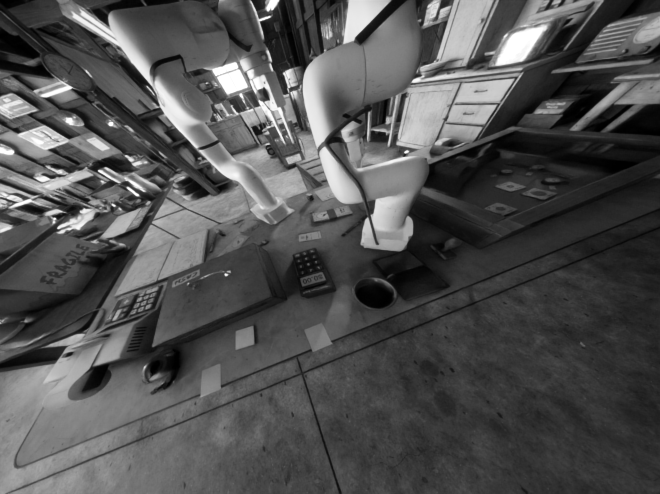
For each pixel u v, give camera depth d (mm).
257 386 838
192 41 276
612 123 1082
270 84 385
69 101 3189
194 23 266
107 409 341
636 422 530
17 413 1046
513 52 1020
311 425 700
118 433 845
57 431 335
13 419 1026
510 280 887
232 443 720
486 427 592
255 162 3564
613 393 577
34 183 4014
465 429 600
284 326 369
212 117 4037
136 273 633
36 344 518
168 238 2157
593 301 751
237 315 349
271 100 416
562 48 1040
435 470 557
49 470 810
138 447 788
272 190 2388
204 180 2582
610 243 892
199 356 369
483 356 716
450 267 369
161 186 1465
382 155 2298
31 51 2656
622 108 1072
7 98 2902
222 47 303
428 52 1803
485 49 1297
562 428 555
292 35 3434
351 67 199
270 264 478
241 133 4181
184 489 664
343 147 243
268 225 657
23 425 986
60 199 4373
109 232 973
